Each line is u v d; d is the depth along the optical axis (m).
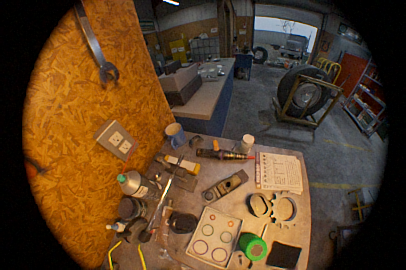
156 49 4.208
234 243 0.199
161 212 0.282
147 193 0.228
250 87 2.725
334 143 1.132
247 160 0.382
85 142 0.165
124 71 0.233
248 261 0.156
